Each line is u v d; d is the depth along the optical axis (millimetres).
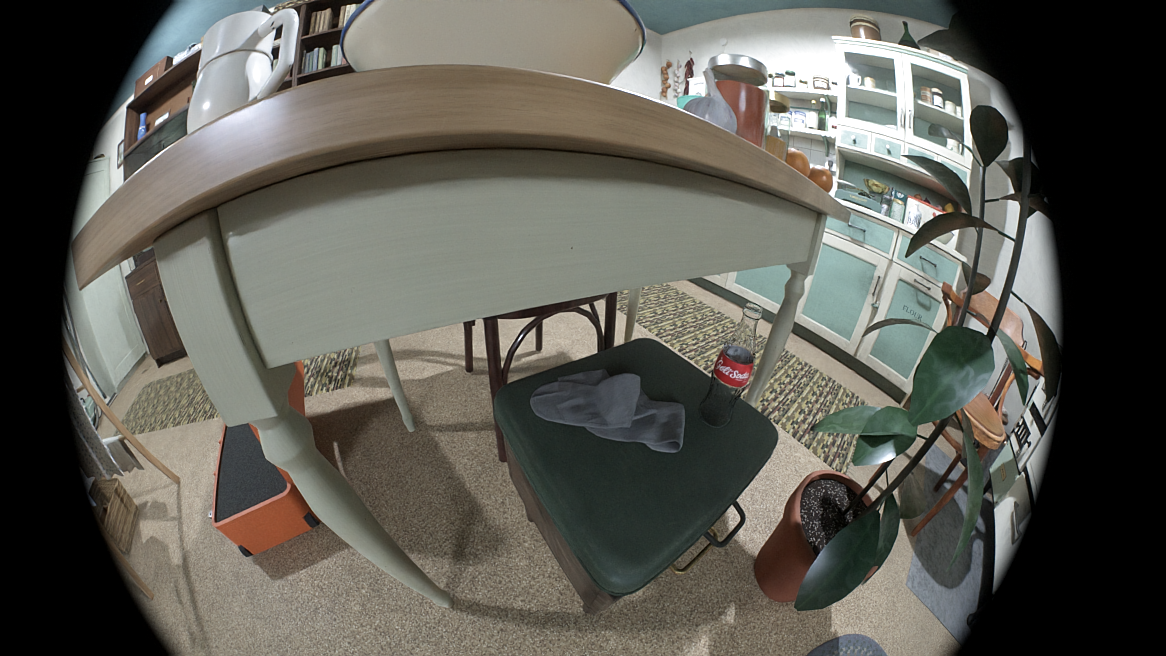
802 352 1309
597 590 272
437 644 341
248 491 375
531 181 164
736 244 298
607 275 225
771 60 1281
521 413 392
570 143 128
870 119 843
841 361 1218
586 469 314
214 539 286
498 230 169
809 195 244
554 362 1207
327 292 132
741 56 177
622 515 263
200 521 293
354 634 300
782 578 353
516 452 373
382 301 152
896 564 284
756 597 403
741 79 228
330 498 183
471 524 603
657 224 227
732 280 1780
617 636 386
